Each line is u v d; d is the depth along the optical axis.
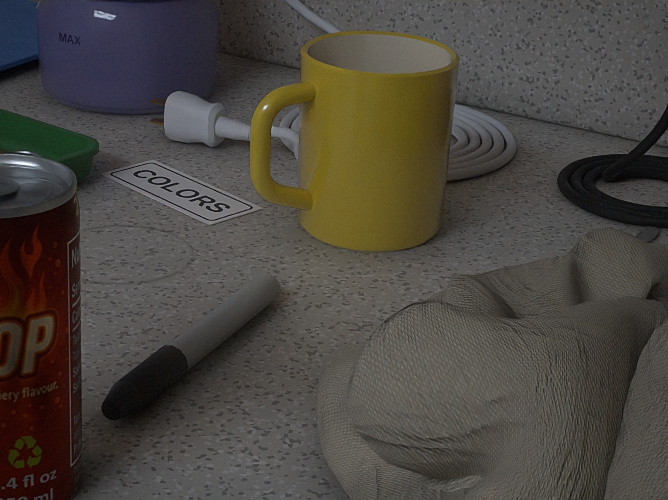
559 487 0.470
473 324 0.496
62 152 0.850
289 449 0.583
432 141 0.749
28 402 0.510
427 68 0.789
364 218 0.755
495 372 0.482
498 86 0.980
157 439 0.585
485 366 0.483
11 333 0.497
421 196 0.759
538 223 0.812
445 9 0.981
